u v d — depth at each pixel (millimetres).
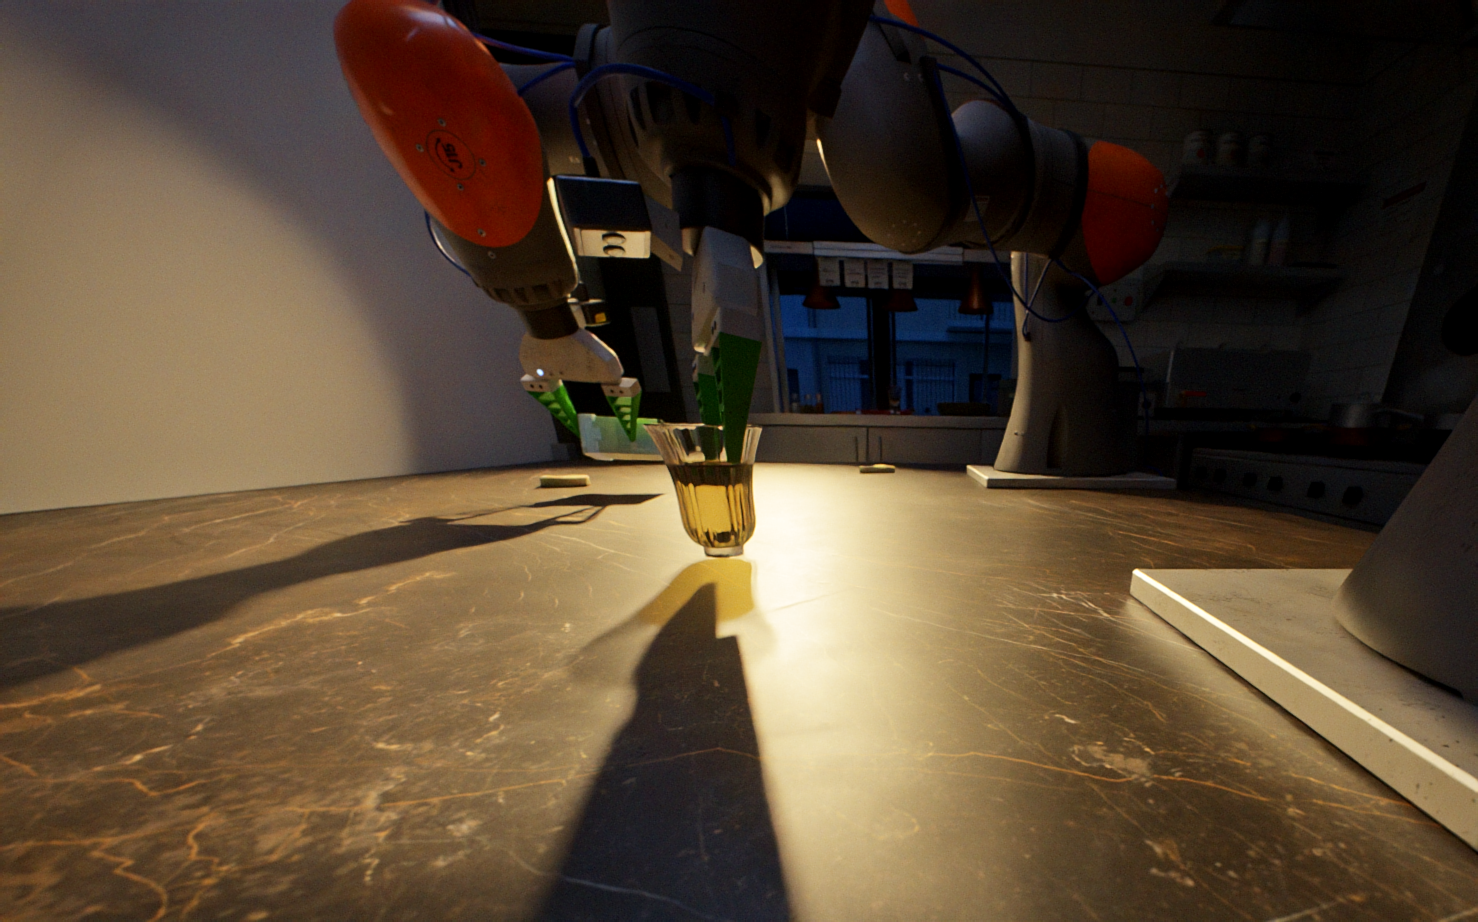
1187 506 726
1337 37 2229
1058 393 919
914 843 132
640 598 312
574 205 306
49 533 453
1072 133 737
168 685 203
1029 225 752
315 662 224
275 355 762
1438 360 2009
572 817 139
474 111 476
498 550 420
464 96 468
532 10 2001
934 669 227
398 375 947
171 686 202
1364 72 2283
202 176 686
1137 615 297
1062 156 727
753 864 125
